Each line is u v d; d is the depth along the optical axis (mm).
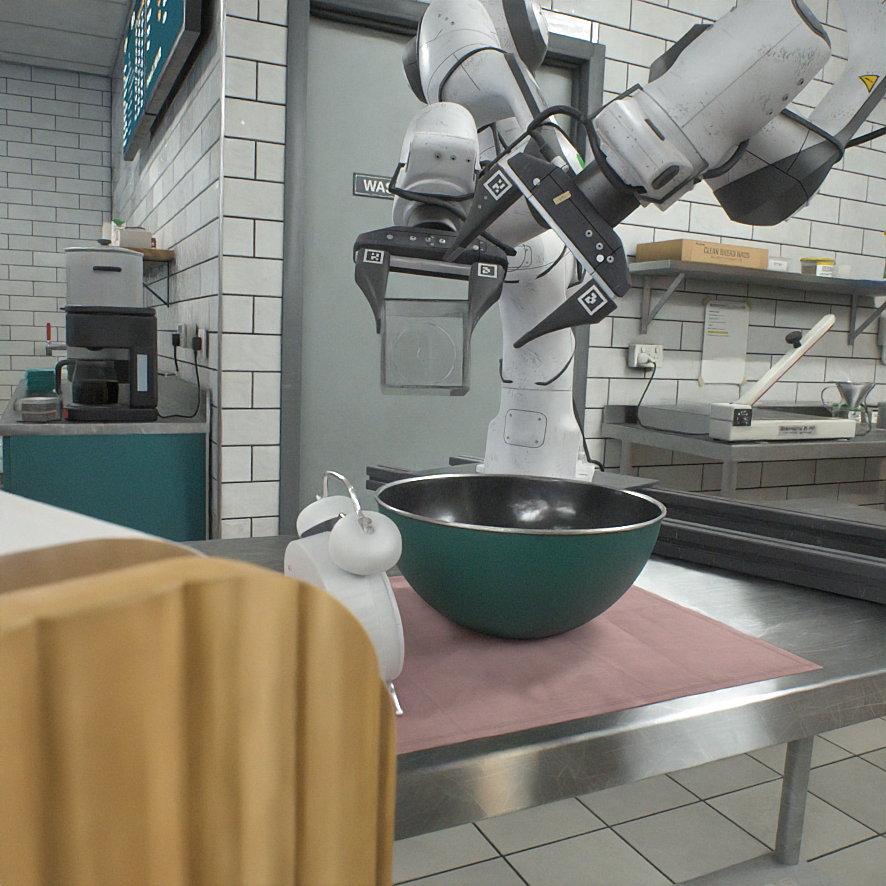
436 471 1318
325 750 194
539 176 682
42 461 2150
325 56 2302
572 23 2541
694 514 1208
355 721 202
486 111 1021
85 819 144
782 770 2270
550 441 1240
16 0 4322
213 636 163
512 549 621
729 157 702
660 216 2784
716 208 2884
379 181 2417
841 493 3372
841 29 3038
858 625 780
